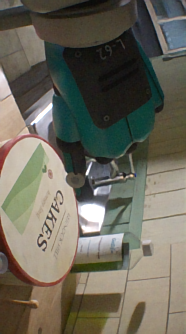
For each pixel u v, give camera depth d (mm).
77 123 127
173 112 1395
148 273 603
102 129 125
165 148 1100
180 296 516
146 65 129
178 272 574
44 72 1651
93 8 86
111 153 135
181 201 797
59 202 464
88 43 100
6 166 348
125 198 908
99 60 106
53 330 492
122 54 109
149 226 757
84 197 163
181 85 1755
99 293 598
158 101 141
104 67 108
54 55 108
